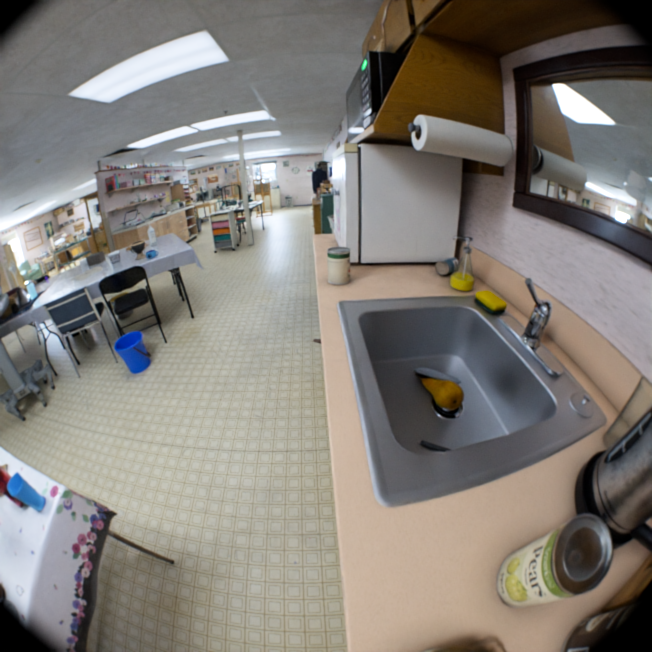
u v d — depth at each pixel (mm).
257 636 445
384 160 783
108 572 519
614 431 250
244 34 917
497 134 490
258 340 2185
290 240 5180
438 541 212
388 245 944
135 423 1370
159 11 451
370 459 325
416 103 543
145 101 1531
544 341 519
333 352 545
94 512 406
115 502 872
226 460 1214
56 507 287
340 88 2142
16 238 4528
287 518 949
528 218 581
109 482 965
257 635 450
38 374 1361
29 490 241
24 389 1168
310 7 703
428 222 900
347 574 192
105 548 626
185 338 2241
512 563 142
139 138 2678
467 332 702
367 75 587
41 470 849
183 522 874
